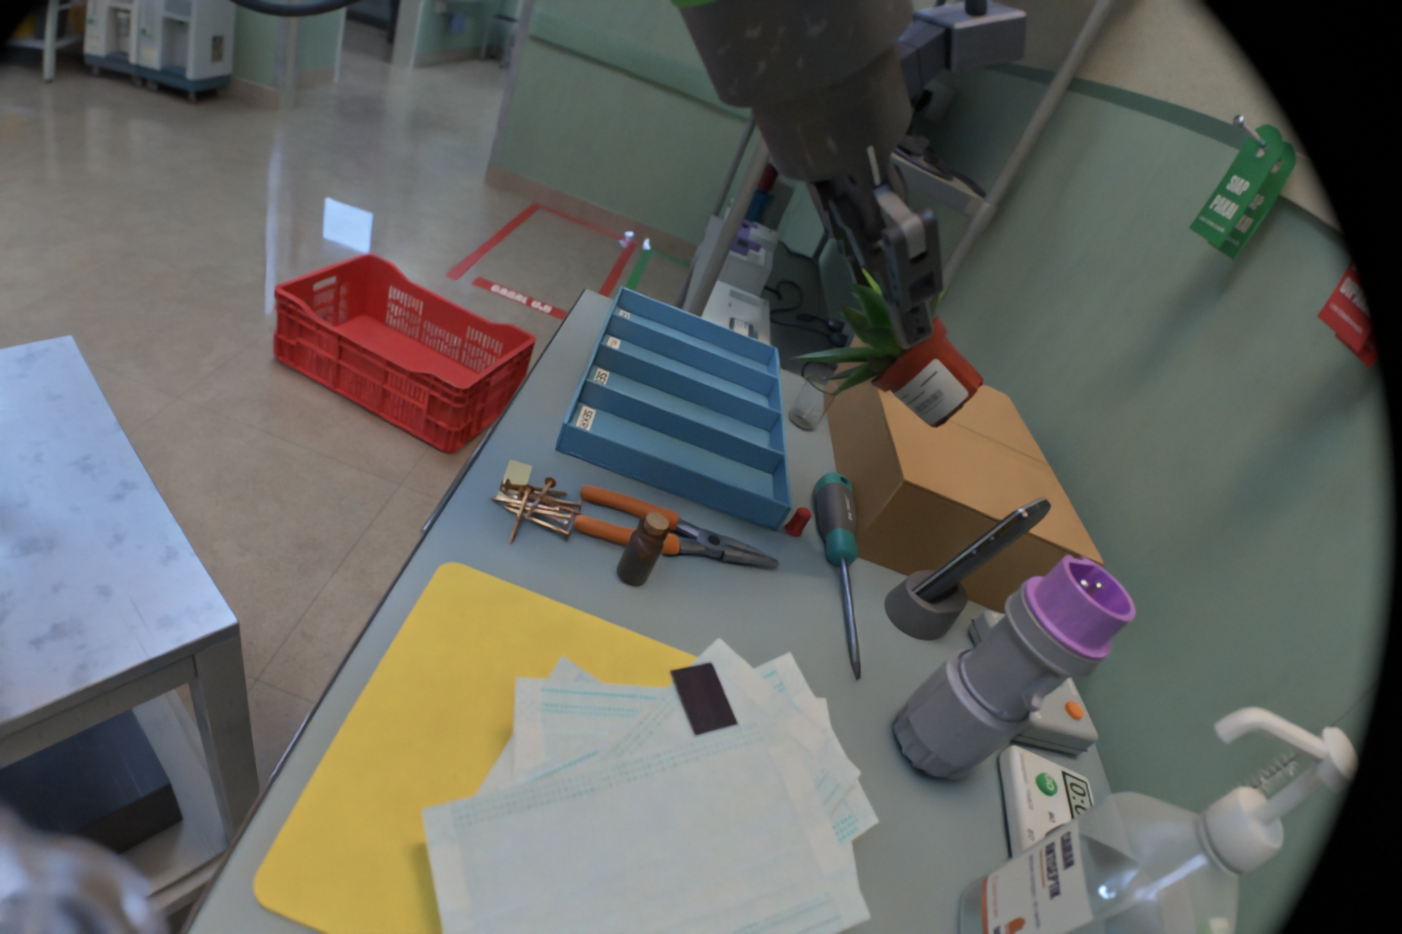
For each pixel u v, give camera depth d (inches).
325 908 10.28
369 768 12.21
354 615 51.52
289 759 11.99
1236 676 16.14
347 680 13.51
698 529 20.22
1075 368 28.07
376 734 12.73
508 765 11.96
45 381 23.86
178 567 20.36
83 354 61.82
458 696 13.91
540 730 12.31
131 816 26.65
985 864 15.12
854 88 11.38
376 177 118.07
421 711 13.39
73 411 23.31
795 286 72.43
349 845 11.12
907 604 20.22
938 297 15.48
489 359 84.78
